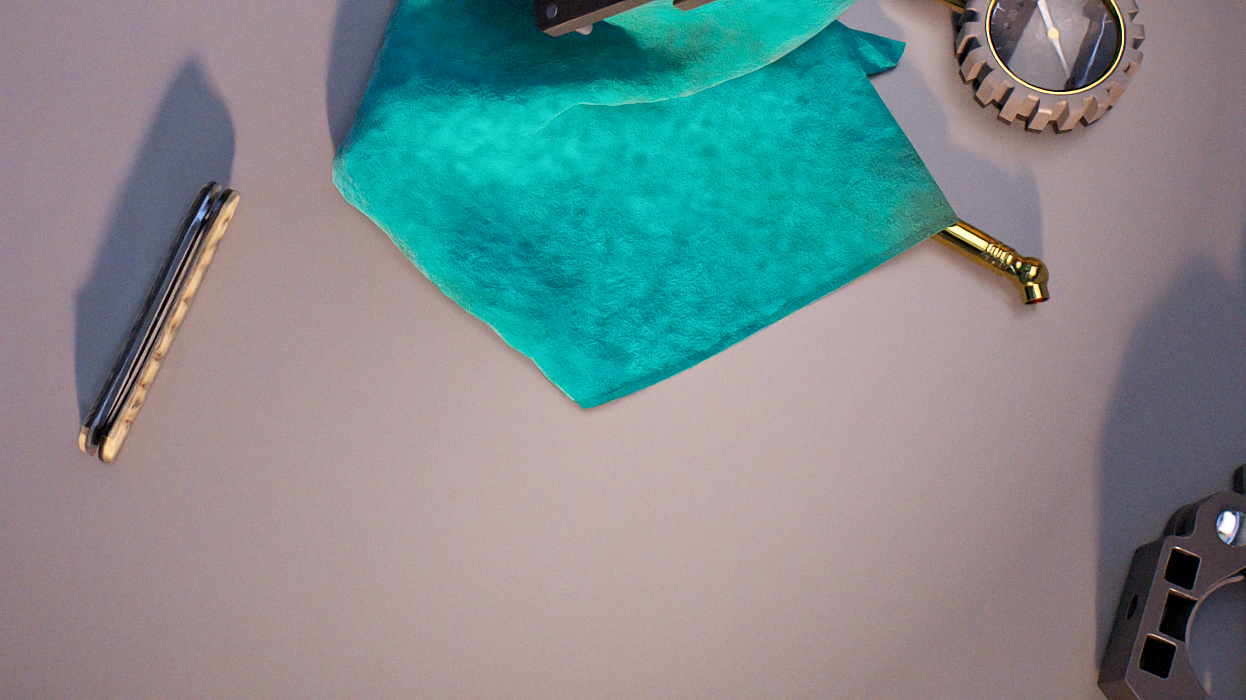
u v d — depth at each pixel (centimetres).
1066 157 88.1
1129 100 88.8
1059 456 83.8
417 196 86.1
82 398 86.1
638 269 86.6
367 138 86.3
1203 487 83.2
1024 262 85.0
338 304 87.0
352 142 86.7
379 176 86.0
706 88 87.1
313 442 85.1
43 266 88.0
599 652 81.9
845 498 83.6
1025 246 86.8
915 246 87.0
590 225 87.1
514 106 85.7
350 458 84.8
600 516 83.7
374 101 86.8
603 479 84.2
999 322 85.8
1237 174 87.5
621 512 83.7
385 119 86.2
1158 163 87.8
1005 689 80.9
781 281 86.3
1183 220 87.0
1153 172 87.7
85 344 86.8
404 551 83.5
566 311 85.6
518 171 87.5
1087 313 85.8
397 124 86.0
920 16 90.5
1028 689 80.8
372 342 86.4
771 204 87.2
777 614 82.1
